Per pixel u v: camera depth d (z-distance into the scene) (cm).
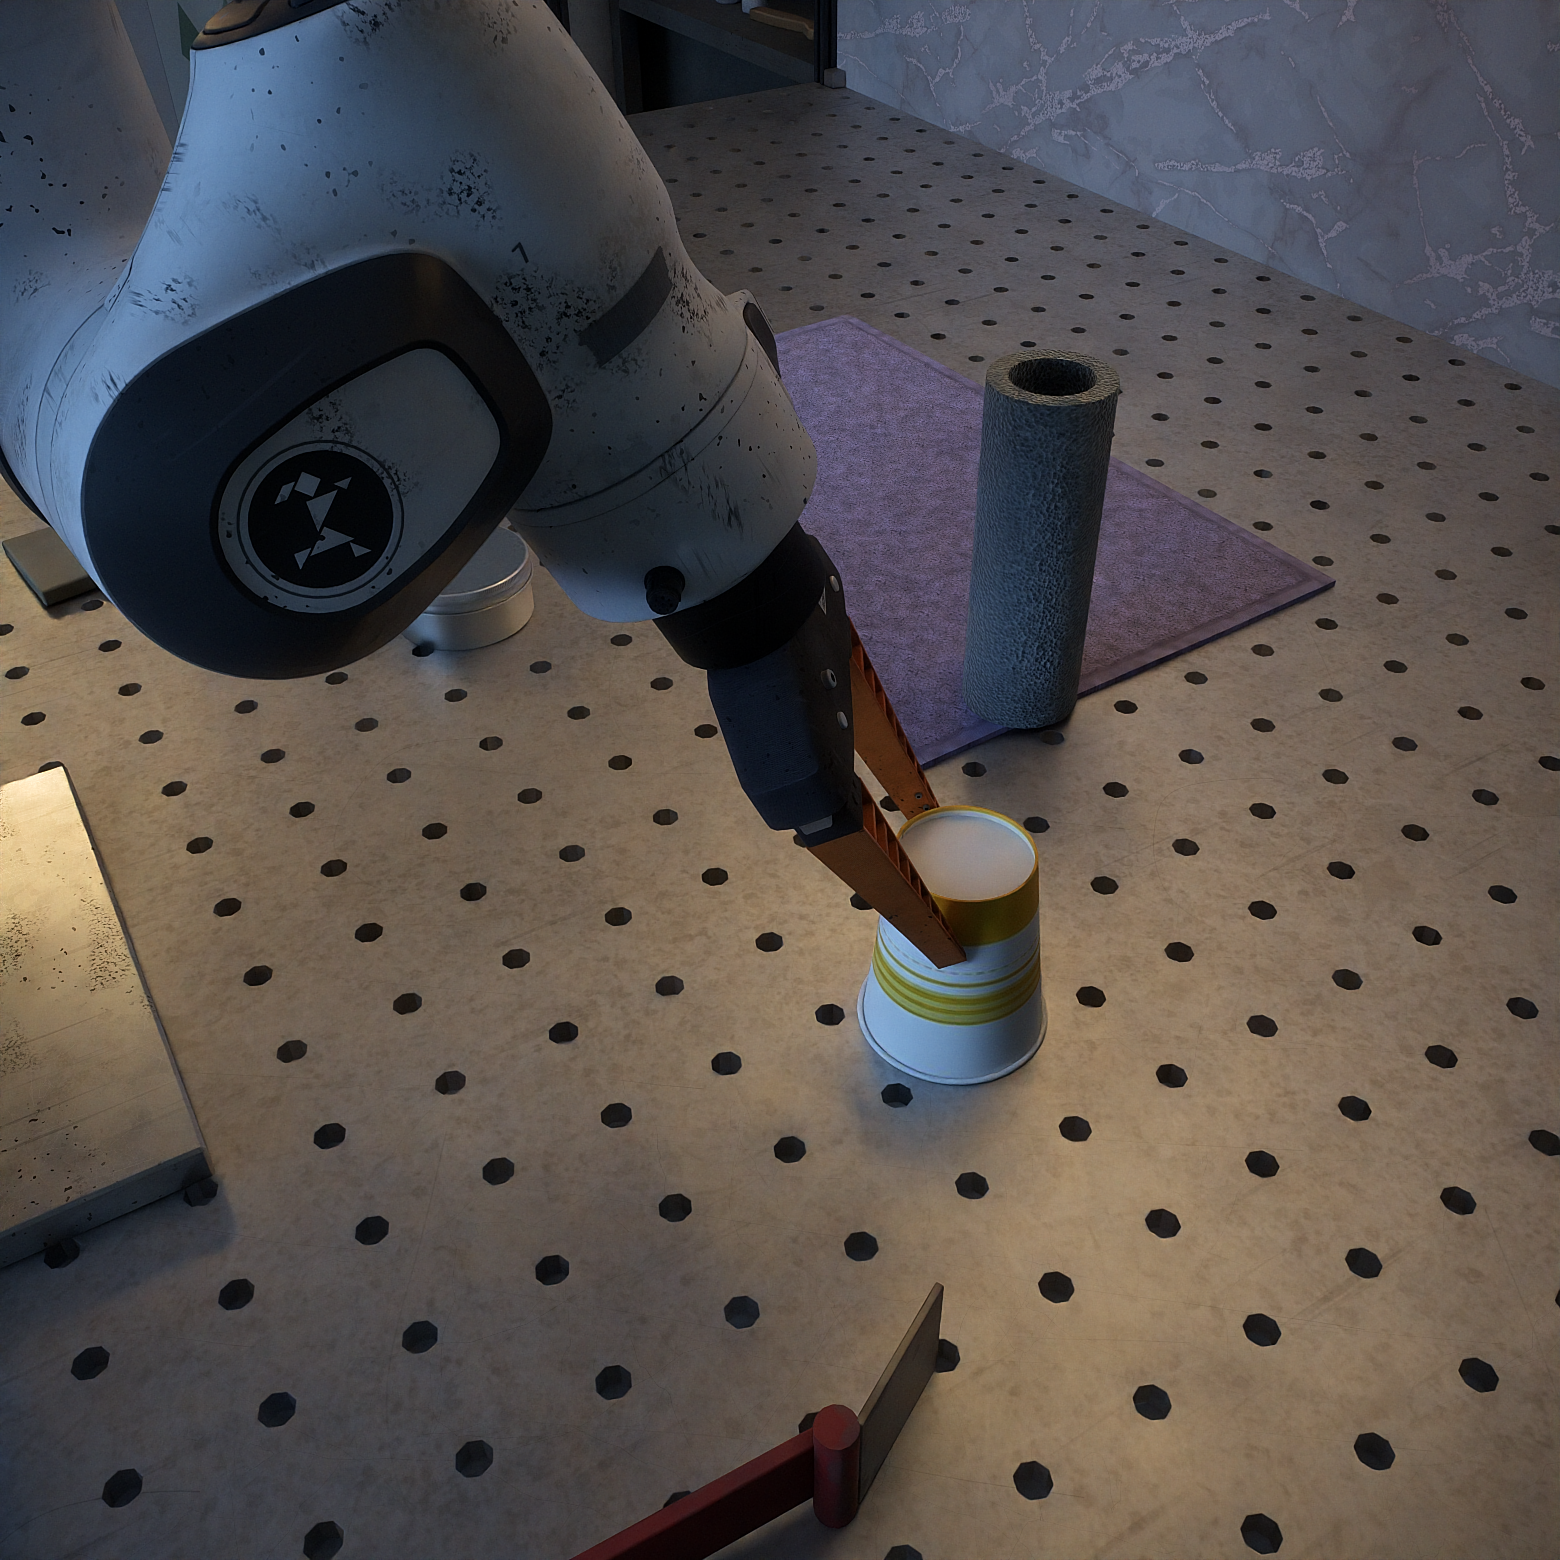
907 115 164.2
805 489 43.3
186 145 34.0
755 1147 58.0
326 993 64.5
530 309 36.2
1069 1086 60.1
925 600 87.4
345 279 33.5
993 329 118.8
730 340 40.5
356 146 33.1
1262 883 69.2
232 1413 49.9
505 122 34.2
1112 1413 49.6
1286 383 110.5
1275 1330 52.2
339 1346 51.7
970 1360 51.1
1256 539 92.3
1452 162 110.5
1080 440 67.6
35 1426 49.6
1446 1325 51.9
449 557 36.4
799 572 45.9
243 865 70.9
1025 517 70.1
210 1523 47.1
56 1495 47.9
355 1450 48.9
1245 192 128.0
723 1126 58.8
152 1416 49.9
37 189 39.6
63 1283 53.8
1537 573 89.7
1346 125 117.2
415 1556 46.3
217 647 35.3
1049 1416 49.5
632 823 72.9
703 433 39.9
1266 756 76.4
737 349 40.7
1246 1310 52.4
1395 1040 61.8
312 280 33.5
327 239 33.6
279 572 34.2
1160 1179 56.7
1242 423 105.5
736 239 135.0
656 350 38.7
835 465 100.5
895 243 133.8
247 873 70.5
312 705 80.8
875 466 100.3
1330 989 64.0
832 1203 56.0
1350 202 119.3
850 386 110.0
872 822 49.8
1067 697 77.5
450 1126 59.0
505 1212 55.9
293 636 35.2
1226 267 128.4
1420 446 102.5
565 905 68.5
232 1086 60.6
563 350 37.2
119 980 62.7
